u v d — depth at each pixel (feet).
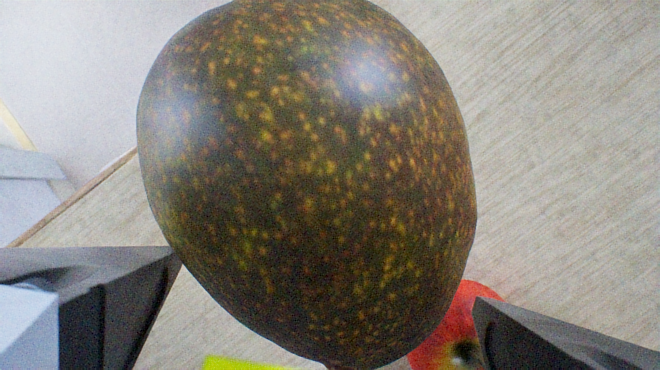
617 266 1.083
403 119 0.317
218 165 0.303
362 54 0.321
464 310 0.925
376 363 0.411
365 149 0.304
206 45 0.323
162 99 0.325
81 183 4.255
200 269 0.345
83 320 0.255
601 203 1.088
